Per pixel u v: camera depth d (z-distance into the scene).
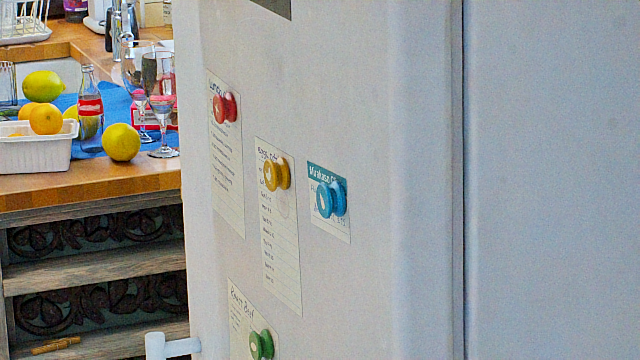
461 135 1.268
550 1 1.251
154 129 3.422
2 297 3.122
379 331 1.316
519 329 1.320
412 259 1.267
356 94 1.294
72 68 4.319
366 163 1.294
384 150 1.256
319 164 1.395
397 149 1.241
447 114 1.246
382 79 1.241
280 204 1.505
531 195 1.291
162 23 4.461
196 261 1.803
